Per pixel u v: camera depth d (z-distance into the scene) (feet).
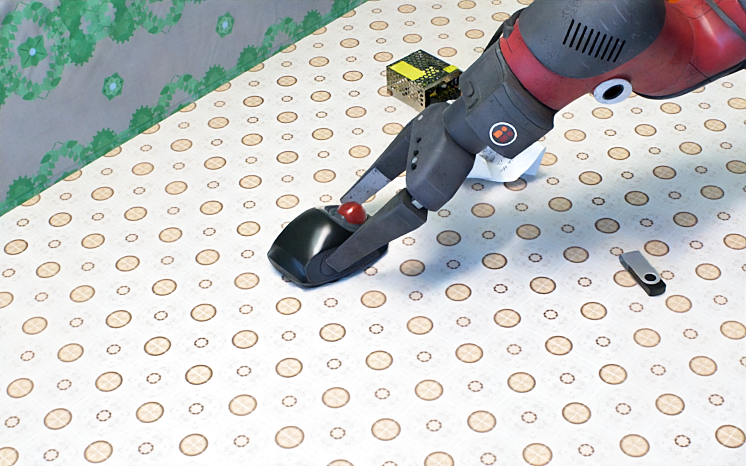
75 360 3.317
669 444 2.972
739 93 4.267
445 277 3.530
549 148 4.041
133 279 3.589
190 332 3.389
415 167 3.258
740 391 3.103
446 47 4.625
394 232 3.325
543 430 3.031
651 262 3.539
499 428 3.045
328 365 3.257
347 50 4.642
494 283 3.497
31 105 3.790
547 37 3.024
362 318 3.403
